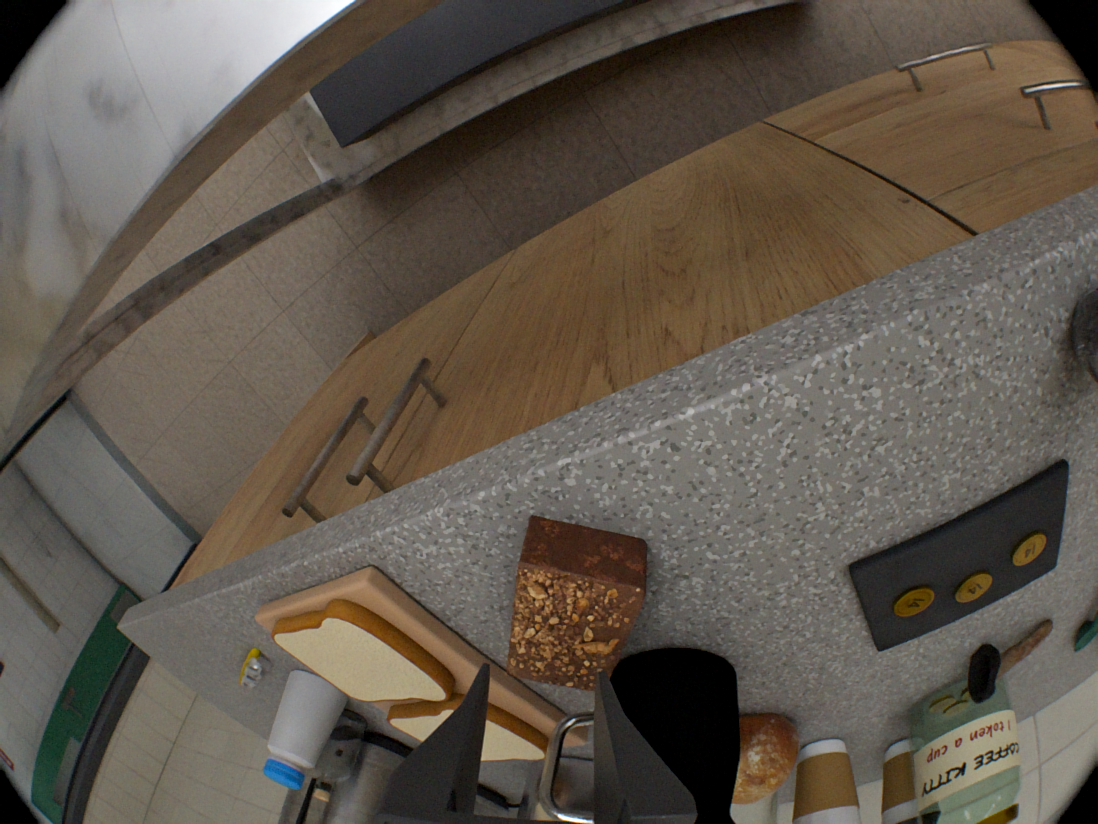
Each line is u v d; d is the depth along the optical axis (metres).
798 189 0.426
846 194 0.363
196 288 1.279
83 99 0.111
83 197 0.137
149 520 2.094
